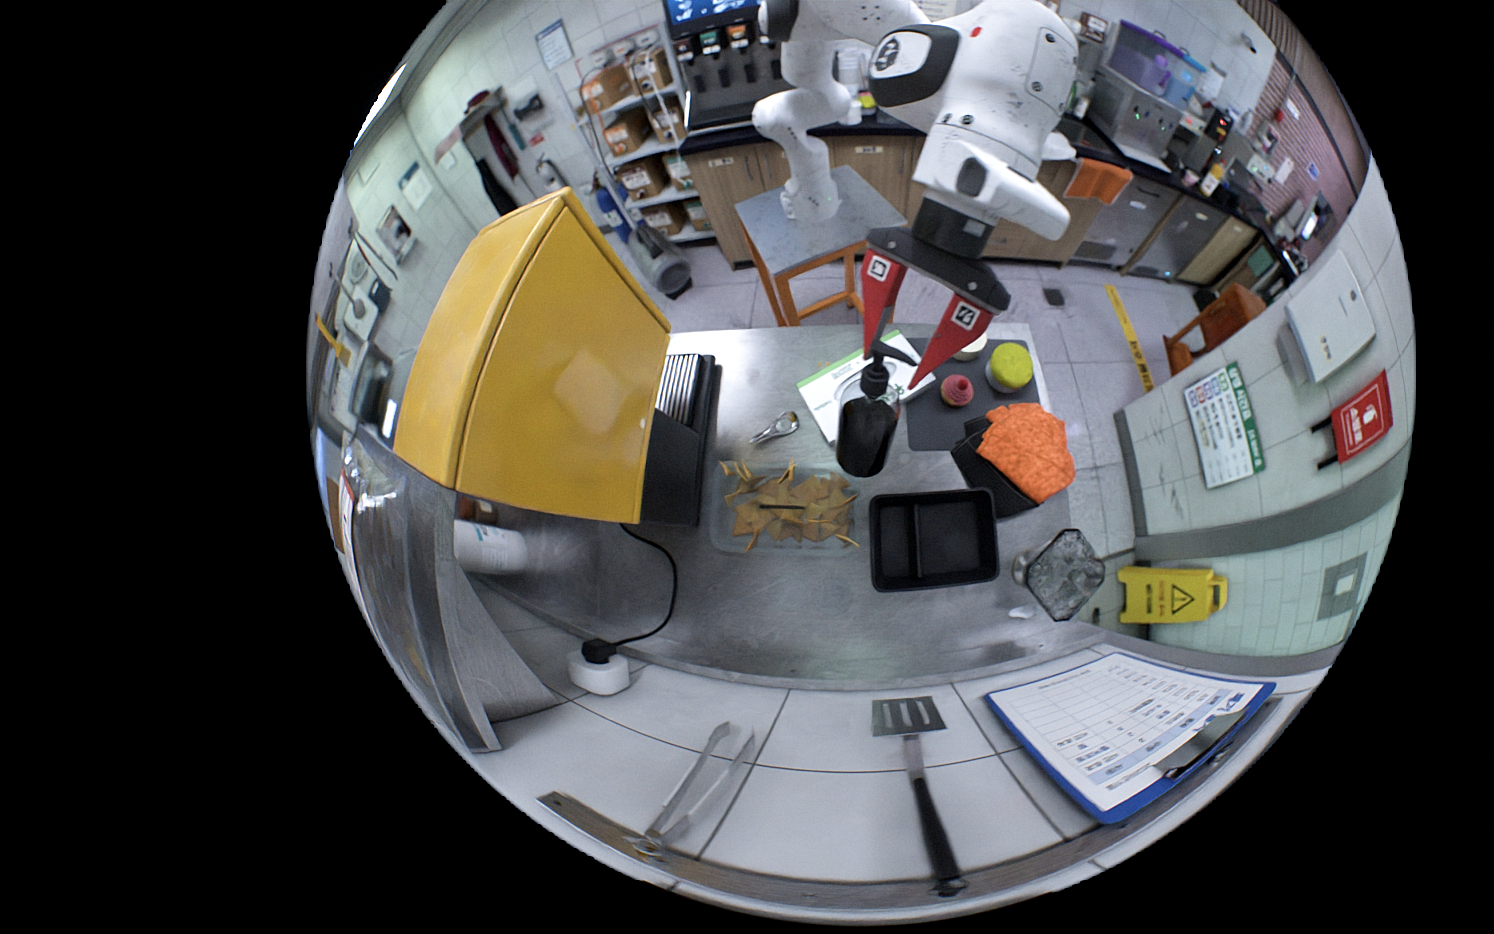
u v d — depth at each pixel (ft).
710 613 1.606
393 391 1.111
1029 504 1.750
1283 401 1.767
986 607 1.628
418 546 0.225
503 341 0.617
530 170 4.898
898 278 0.950
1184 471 3.367
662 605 1.600
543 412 0.778
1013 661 1.249
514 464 0.631
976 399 2.192
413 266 3.274
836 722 0.927
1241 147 3.148
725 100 3.922
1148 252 5.755
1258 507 1.935
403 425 0.397
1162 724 0.339
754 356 2.348
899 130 3.893
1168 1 1.687
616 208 6.242
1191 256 5.586
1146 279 6.668
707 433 2.102
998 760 0.558
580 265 0.939
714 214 5.129
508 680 0.356
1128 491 4.553
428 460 0.370
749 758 0.617
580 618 1.374
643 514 1.283
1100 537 4.268
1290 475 1.528
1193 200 4.185
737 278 6.478
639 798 0.241
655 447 1.456
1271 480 1.815
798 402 2.198
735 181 4.586
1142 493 4.218
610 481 1.089
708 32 2.667
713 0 2.317
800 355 2.349
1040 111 0.537
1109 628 3.566
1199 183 4.075
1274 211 4.948
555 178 5.154
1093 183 4.110
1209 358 3.000
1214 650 1.756
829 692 1.207
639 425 1.337
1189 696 0.383
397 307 2.861
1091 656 1.119
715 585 1.686
